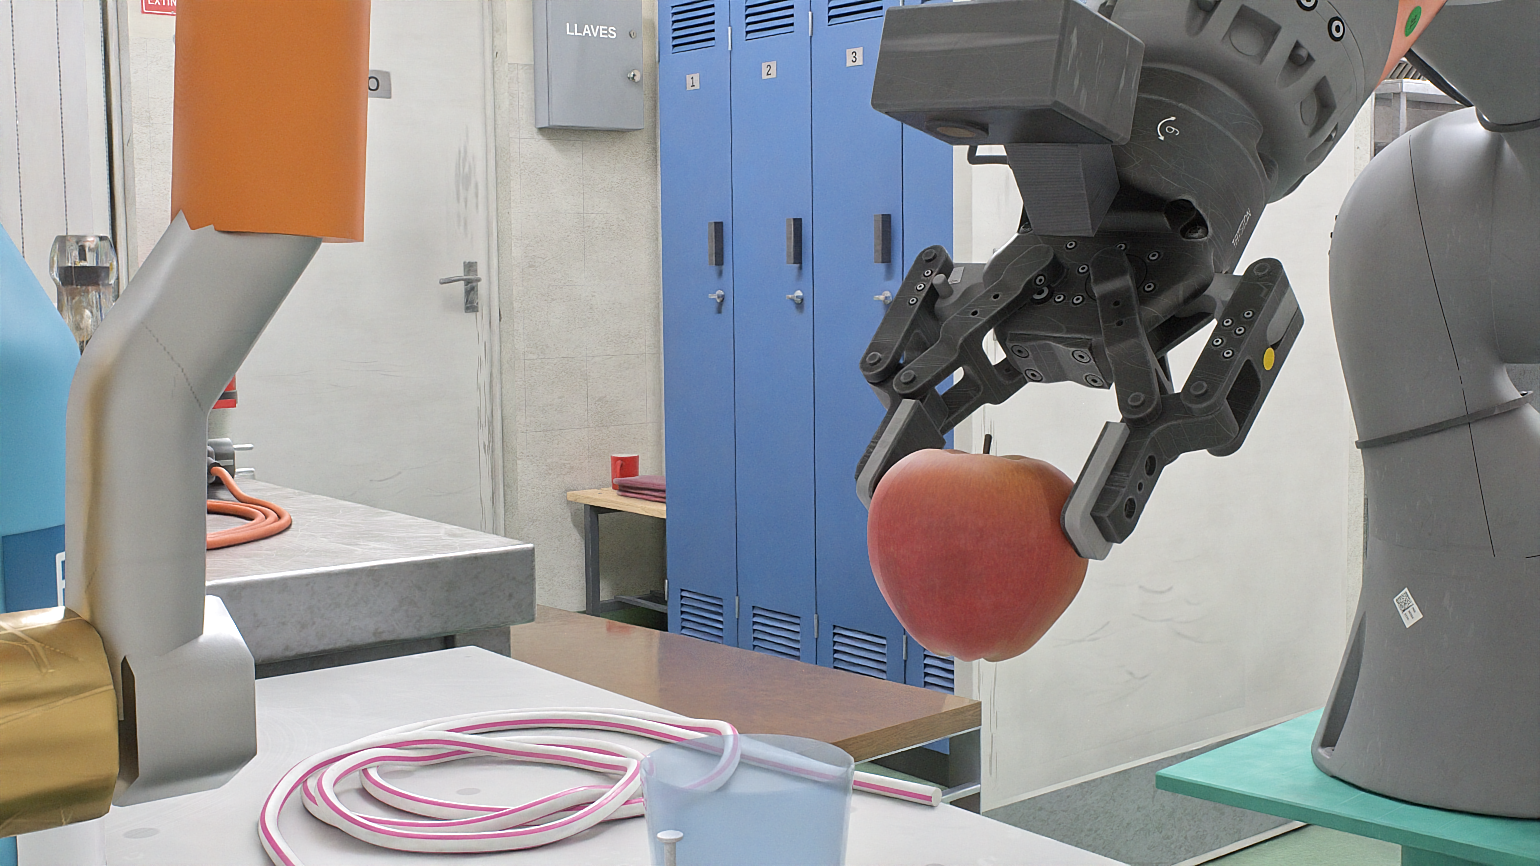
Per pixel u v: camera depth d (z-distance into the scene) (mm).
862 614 3731
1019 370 586
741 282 3991
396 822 676
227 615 115
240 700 112
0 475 391
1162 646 3006
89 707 105
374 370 4682
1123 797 2960
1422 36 1043
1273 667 3221
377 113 4642
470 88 4804
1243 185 577
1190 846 3089
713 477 4124
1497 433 1124
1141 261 568
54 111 4409
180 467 110
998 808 2760
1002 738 2759
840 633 3793
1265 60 579
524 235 4810
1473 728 1102
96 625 109
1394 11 610
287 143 112
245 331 113
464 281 4824
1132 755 2971
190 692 110
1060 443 2805
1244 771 1194
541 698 897
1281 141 597
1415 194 1124
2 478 391
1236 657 3146
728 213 4014
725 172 4013
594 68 4808
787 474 3903
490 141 4821
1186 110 574
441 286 4787
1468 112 1143
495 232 4845
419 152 4723
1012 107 507
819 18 3720
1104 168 558
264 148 111
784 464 3909
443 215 4778
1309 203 3207
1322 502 3292
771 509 3956
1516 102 1037
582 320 4940
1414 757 1120
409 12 4680
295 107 112
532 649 2903
